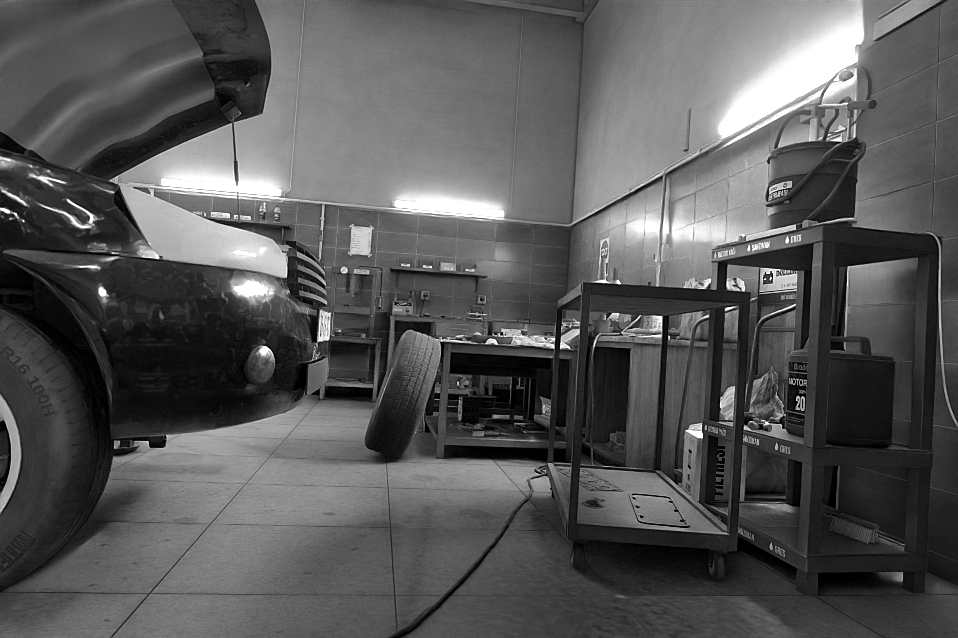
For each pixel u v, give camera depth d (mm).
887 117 2483
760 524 2213
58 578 1662
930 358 1982
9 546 1400
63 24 2028
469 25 7072
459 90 7041
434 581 1817
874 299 2489
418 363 3380
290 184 6720
